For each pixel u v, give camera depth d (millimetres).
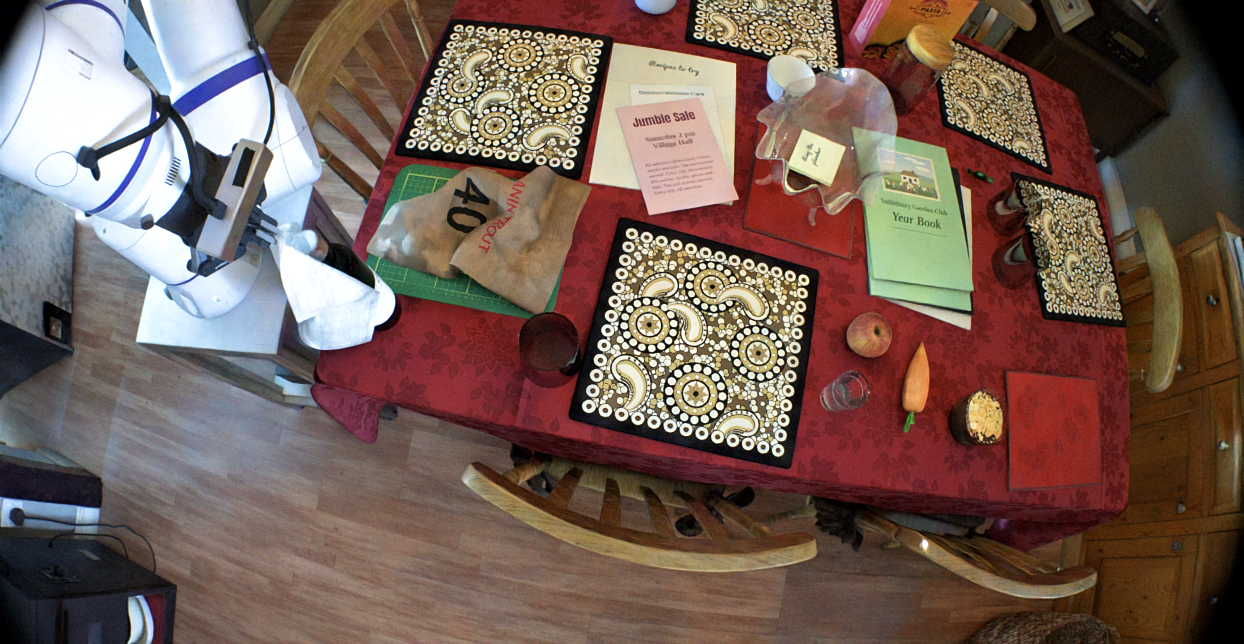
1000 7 1137
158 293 837
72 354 1475
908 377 839
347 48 938
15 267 1181
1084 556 1412
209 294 786
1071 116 1092
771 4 1063
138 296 1557
